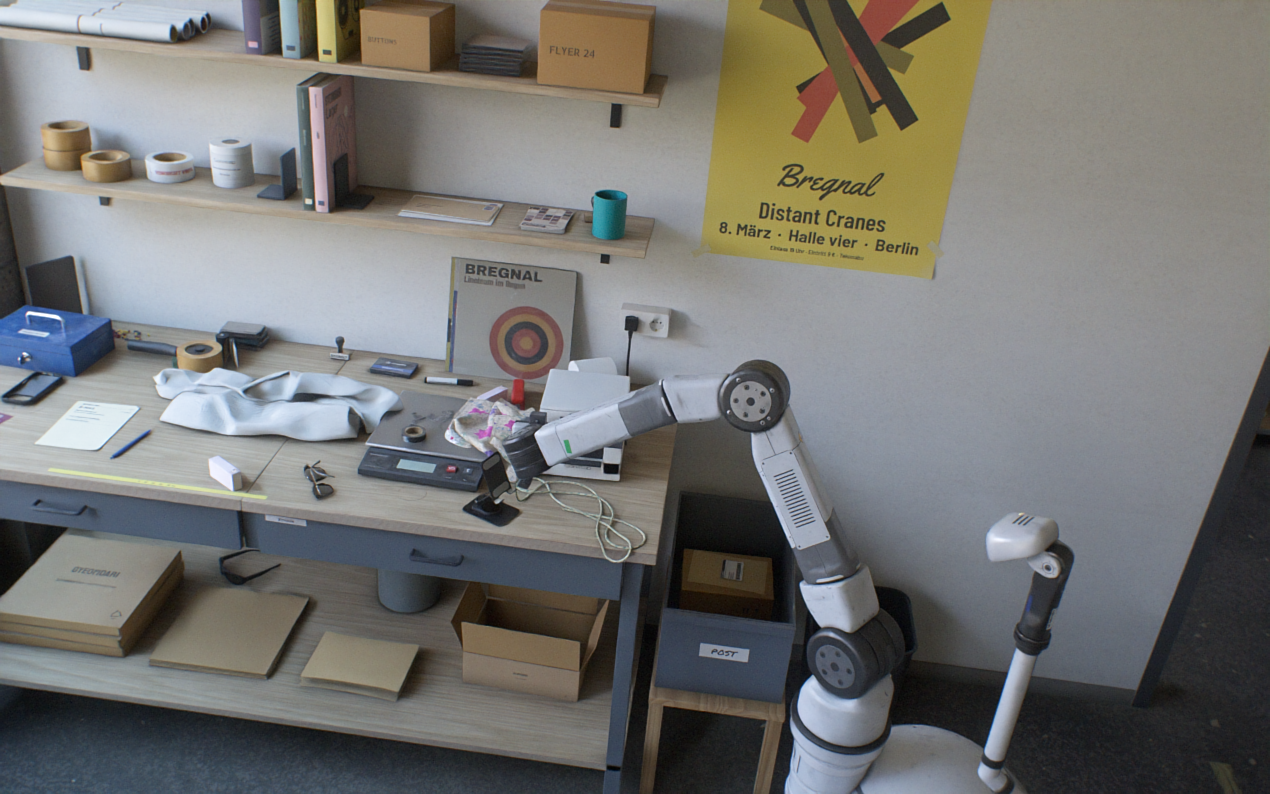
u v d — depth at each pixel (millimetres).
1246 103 2610
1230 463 3032
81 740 3004
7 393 2777
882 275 2900
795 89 2705
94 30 2591
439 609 3248
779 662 2774
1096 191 2741
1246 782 3210
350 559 2552
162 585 3140
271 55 2576
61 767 2920
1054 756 3239
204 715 3116
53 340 2874
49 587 3044
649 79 2664
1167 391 2963
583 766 2799
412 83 2800
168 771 2937
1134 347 2917
